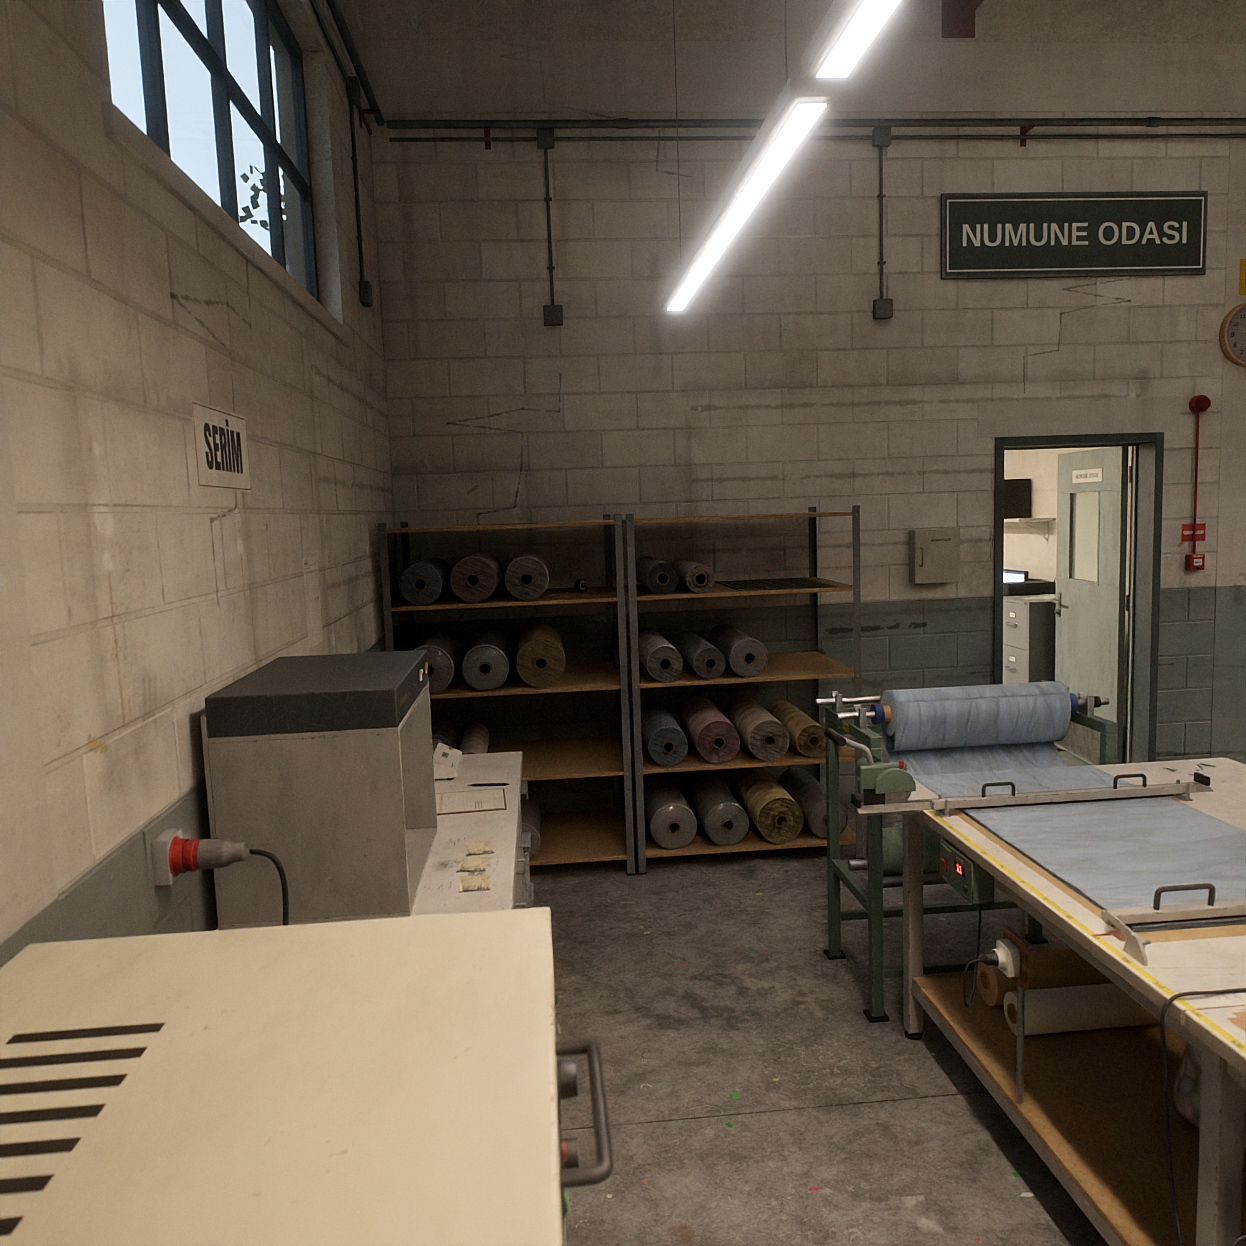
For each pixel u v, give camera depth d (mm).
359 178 4601
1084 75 5259
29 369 1488
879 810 2827
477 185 5051
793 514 4586
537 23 4988
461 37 4963
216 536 2317
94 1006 1117
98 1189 807
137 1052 1014
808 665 4972
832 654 5491
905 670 5543
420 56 4950
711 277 5208
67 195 1640
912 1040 3175
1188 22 5284
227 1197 791
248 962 1215
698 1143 2700
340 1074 961
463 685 4758
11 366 1437
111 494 1758
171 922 1938
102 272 1760
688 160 5132
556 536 5282
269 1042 1026
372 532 4503
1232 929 1990
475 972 1166
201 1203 785
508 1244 729
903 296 5308
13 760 1388
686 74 5075
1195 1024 1656
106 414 1751
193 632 2135
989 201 5271
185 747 2056
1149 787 2829
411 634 5237
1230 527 5619
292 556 3022
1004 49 5206
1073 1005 2755
